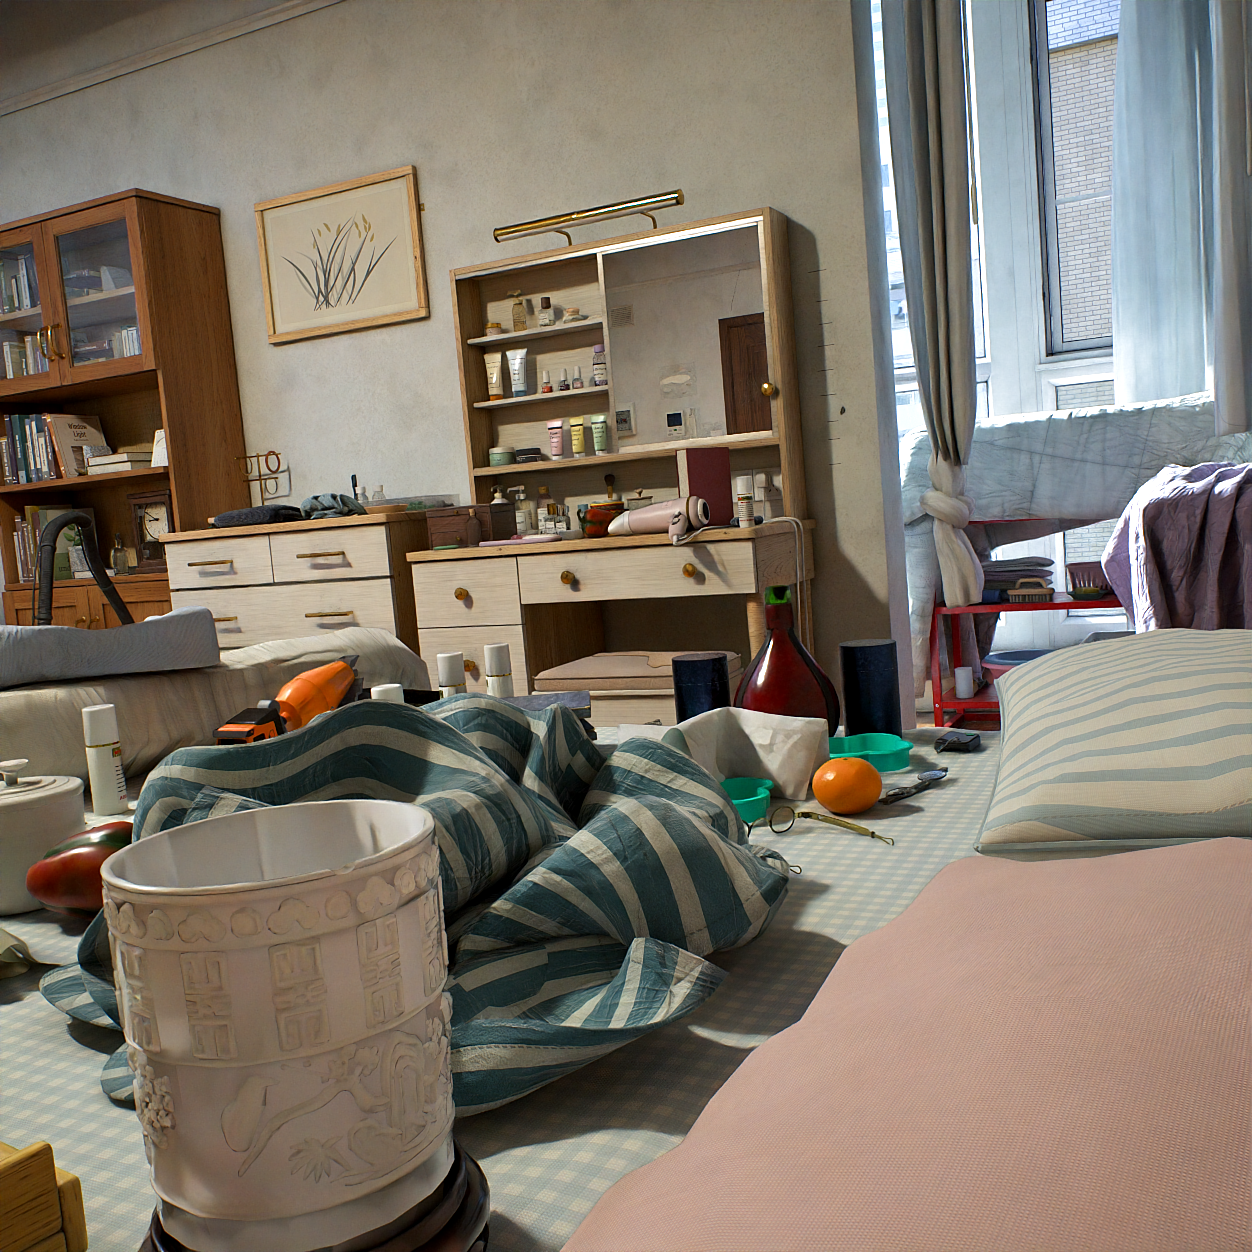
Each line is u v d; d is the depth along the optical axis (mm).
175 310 3819
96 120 4192
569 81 3386
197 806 682
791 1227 277
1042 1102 297
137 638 1508
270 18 3799
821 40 3065
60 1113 635
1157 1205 257
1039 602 3730
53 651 1454
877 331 3143
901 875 905
